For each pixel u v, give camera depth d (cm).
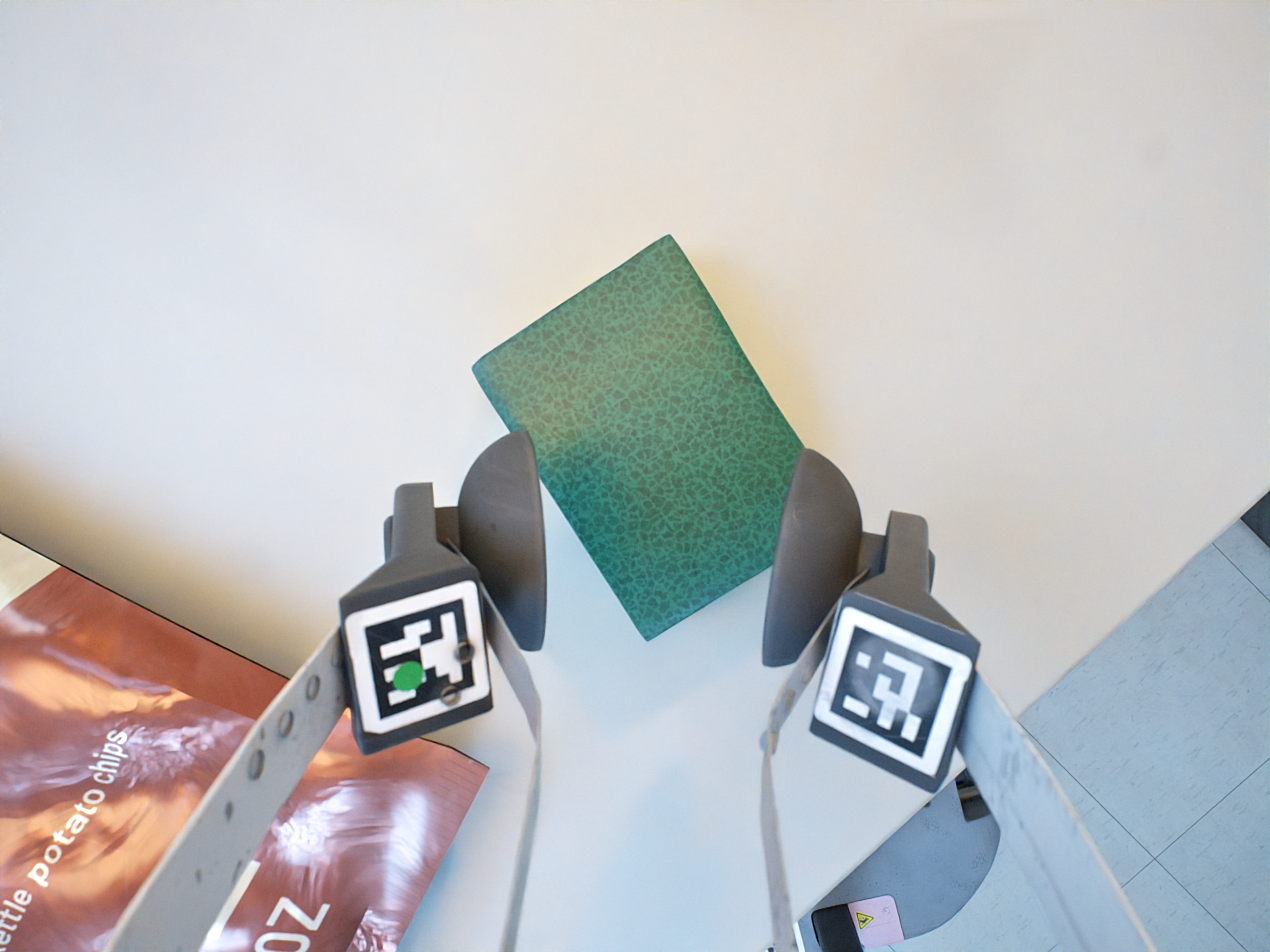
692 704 21.8
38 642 18.3
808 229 20.7
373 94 21.0
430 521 12.5
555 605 21.8
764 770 9.4
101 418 22.0
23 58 21.3
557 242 21.0
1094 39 20.1
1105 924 7.5
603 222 21.0
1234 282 20.3
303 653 22.2
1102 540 21.0
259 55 21.0
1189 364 20.5
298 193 21.3
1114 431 20.7
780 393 21.1
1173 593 93.8
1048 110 20.2
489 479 13.2
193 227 21.5
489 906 22.5
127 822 18.5
